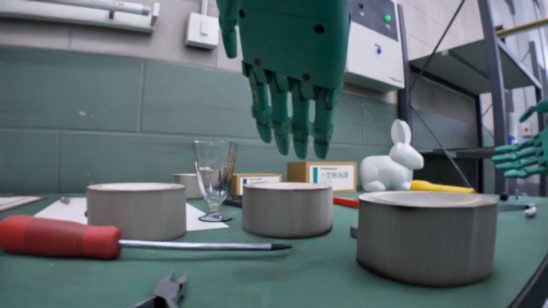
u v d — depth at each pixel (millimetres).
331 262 199
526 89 3439
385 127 1168
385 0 1062
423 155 1271
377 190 710
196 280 162
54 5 530
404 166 686
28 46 523
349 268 185
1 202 347
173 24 718
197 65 754
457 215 143
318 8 140
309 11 143
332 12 141
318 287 156
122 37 647
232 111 807
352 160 1054
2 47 490
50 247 167
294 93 201
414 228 151
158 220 236
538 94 1338
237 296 143
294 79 195
